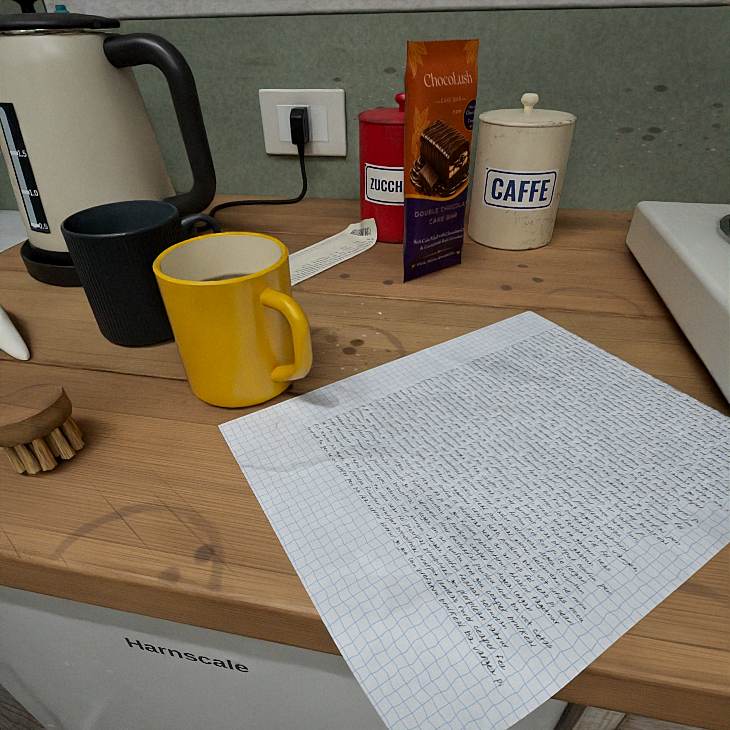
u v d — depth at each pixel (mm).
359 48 603
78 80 415
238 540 243
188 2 610
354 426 308
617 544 235
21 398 278
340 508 256
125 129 454
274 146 683
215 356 297
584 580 221
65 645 361
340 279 487
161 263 299
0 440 259
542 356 368
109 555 237
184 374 359
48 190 445
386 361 368
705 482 266
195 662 330
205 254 334
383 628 207
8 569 246
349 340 394
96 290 361
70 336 407
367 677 201
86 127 430
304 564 230
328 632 217
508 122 473
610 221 613
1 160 787
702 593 216
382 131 498
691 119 577
